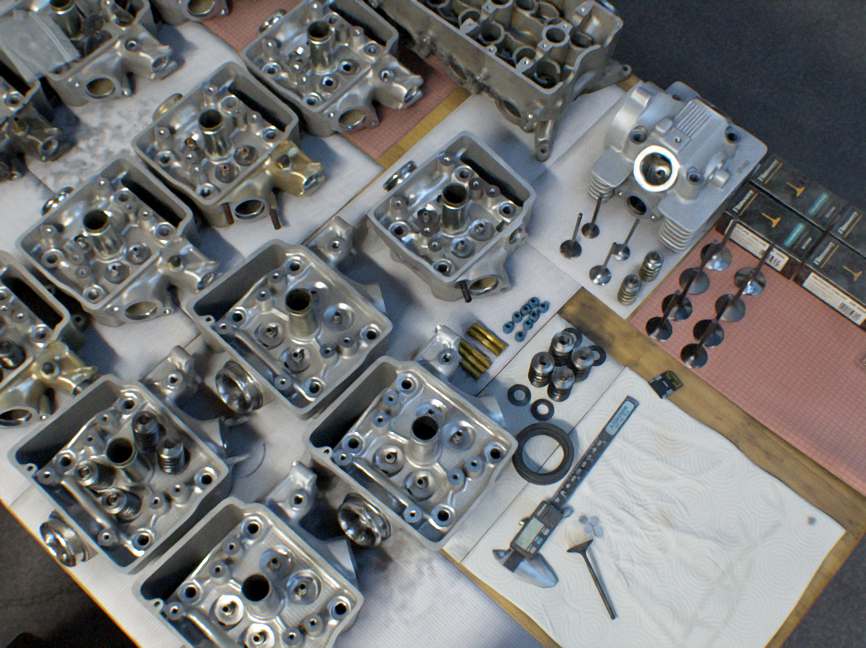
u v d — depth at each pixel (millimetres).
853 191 2201
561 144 1320
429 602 1085
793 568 1107
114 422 1072
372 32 1340
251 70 1277
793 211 1239
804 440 1158
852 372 1201
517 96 1270
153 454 1078
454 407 1104
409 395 1106
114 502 1018
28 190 1274
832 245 1216
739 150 1252
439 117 1333
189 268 1176
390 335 1142
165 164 1228
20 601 1813
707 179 1215
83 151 1299
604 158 1242
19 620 1800
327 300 1157
